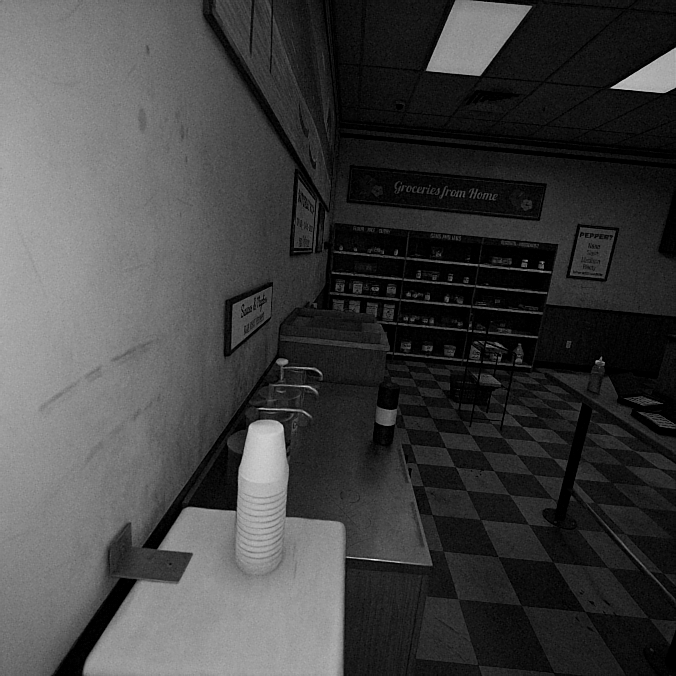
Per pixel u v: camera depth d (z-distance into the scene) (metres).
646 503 2.829
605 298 6.122
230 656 0.507
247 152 1.139
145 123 0.590
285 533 0.730
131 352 0.613
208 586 0.604
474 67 3.728
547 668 1.598
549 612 1.858
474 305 5.803
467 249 6.003
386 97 4.677
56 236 0.434
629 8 2.701
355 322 2.485
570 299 6.139
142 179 0.597
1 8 0.344
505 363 5.936
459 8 2.872
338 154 5.765
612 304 6.139
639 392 2.106
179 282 0.764
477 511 2.556
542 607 1.882
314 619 0.567
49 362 0.442
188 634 0.529
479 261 5.617
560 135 5.424
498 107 4.657
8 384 0.390
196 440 0.945
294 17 1.567
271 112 1.302
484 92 4.327
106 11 0.480
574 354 6.330
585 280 6.069
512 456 3.331
